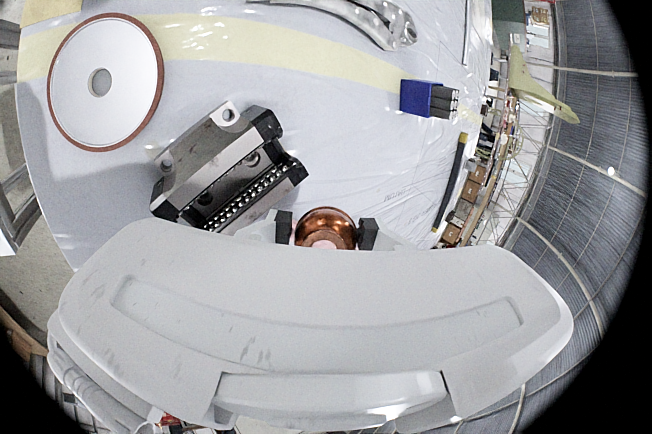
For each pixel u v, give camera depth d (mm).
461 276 57
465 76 405
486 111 593
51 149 74
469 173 3305
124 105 100
